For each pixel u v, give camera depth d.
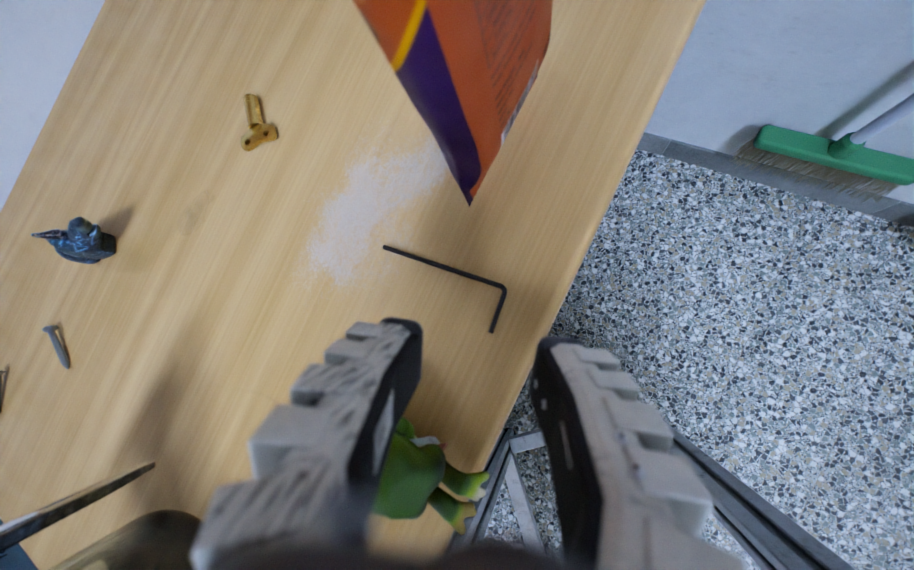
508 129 0.139
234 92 0.236
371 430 0.064
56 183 0.276
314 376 0.074
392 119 0.198
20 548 0.280
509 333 0.163
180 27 0.261
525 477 1.003
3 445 0.249
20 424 0.248
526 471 1.004
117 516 0.212
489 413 0.161
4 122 0.278
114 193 0.255
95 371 0.234
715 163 0.951
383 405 0.071
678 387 0.931
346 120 0.207
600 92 0.168
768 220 0.929
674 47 0.162
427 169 0.187
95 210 0.258
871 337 0.838
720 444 0.889
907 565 0.767
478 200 0.177
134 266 0.238
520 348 0.161
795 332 0.879
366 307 0.186
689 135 0.904
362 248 0.191
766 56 0.630
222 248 0.219
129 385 0.224
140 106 0.261
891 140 0.672
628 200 1.032
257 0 0.242
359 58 0.211
